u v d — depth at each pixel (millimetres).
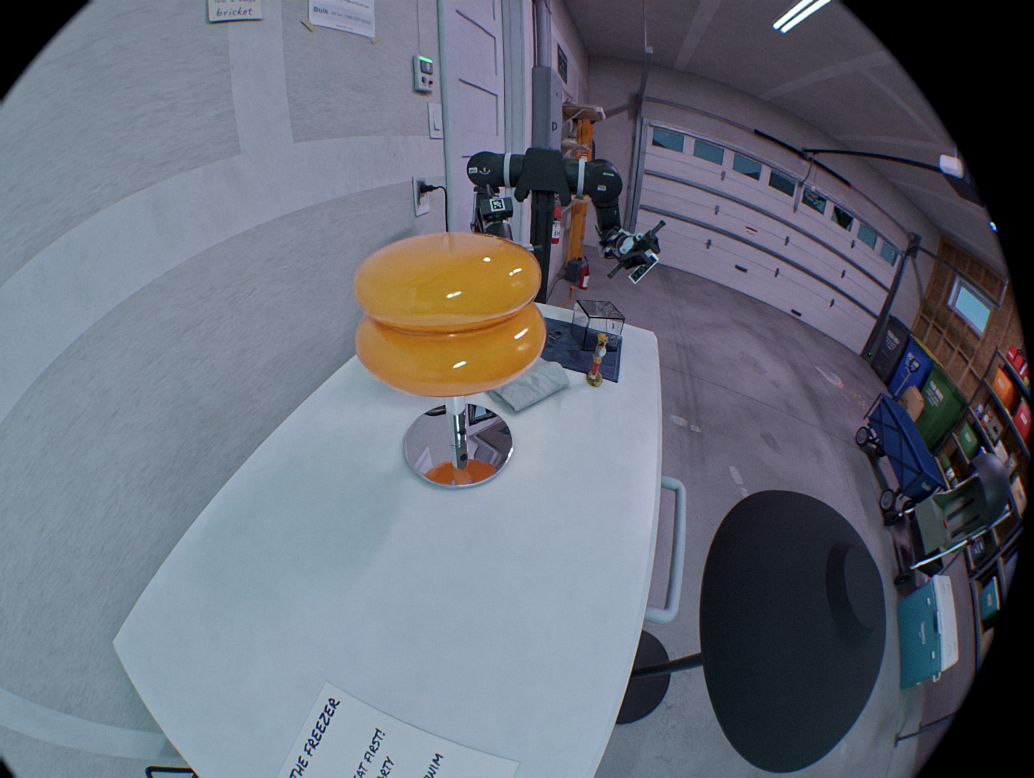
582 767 176
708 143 2308
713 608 288
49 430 184
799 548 255
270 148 367
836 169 1281
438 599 307
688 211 3138
